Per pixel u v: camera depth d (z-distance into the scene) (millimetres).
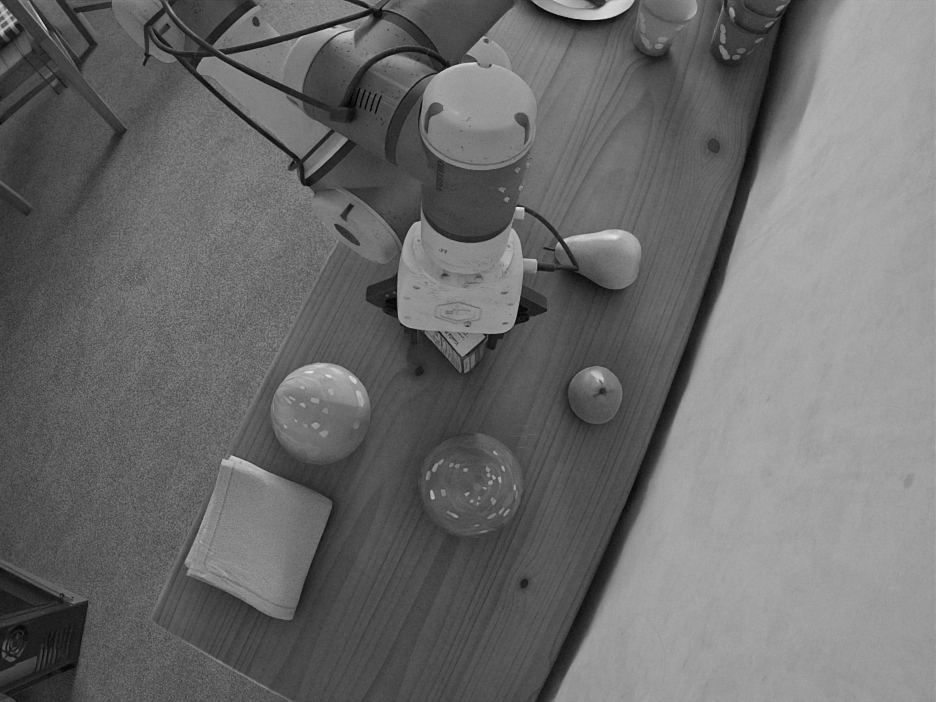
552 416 631
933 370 246
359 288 663
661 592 463
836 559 265
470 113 290
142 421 1467
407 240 436
